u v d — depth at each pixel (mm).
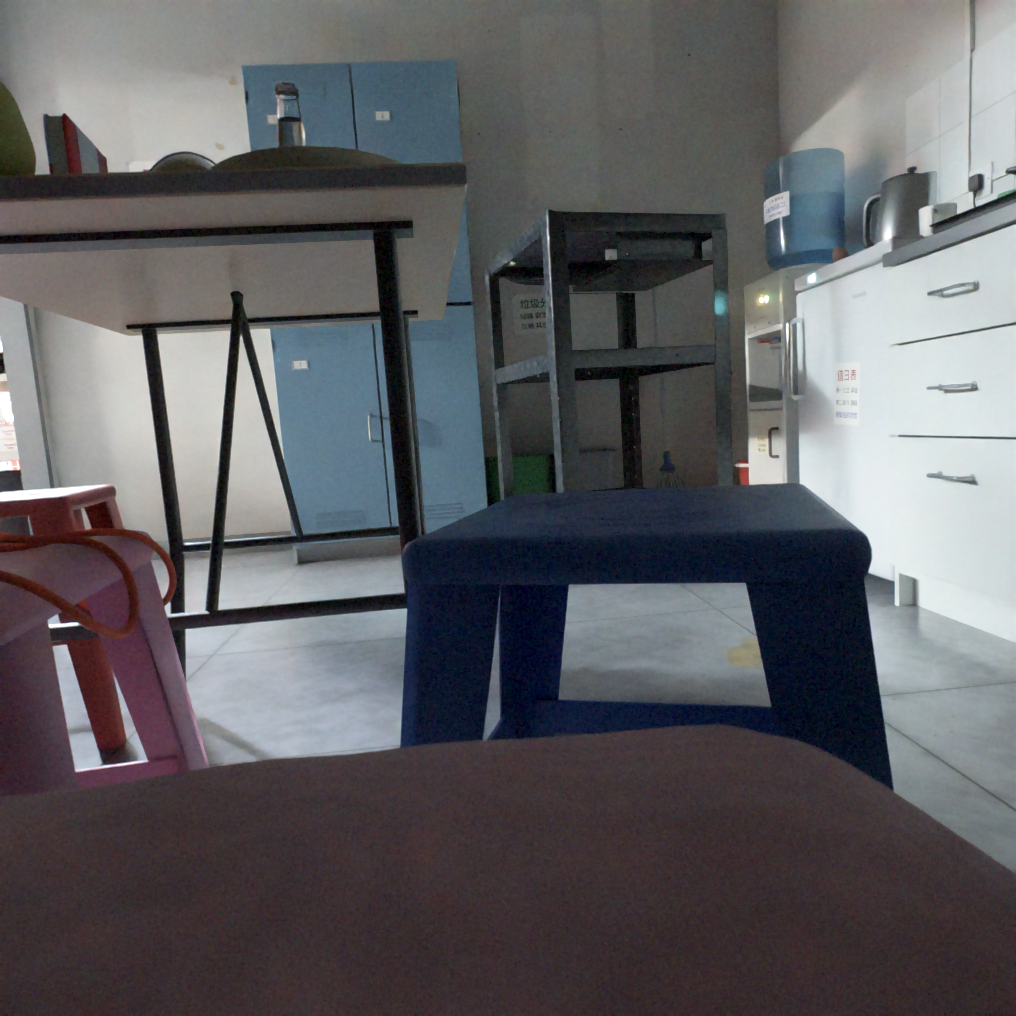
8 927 130
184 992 111
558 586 706
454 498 2846
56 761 409
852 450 1912
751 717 685
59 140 967
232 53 2990
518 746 204
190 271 909
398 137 2672
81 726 1321
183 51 2973
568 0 3081
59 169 970
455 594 450
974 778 937
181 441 3152
